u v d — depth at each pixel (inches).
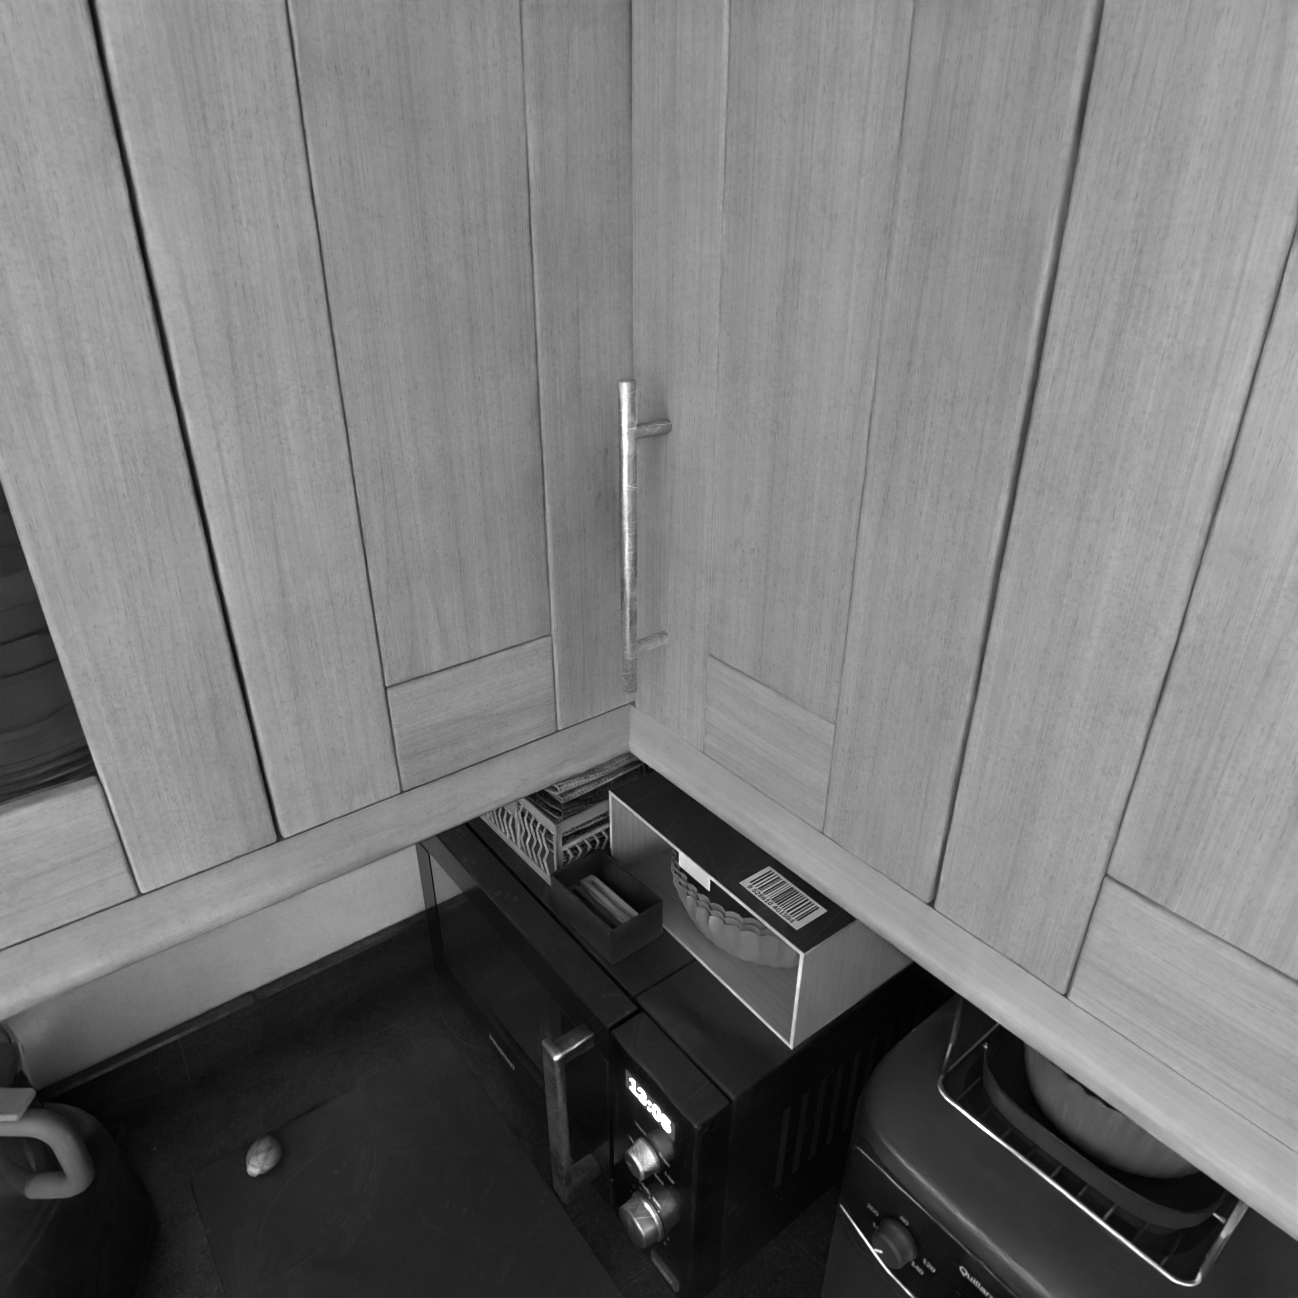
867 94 16.43
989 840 19.13
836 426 19.32
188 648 20.04
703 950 31.18
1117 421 14.53
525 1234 32.75
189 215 17.00
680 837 30.43
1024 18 13.83
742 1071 26.99
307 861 24.24
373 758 24.16
